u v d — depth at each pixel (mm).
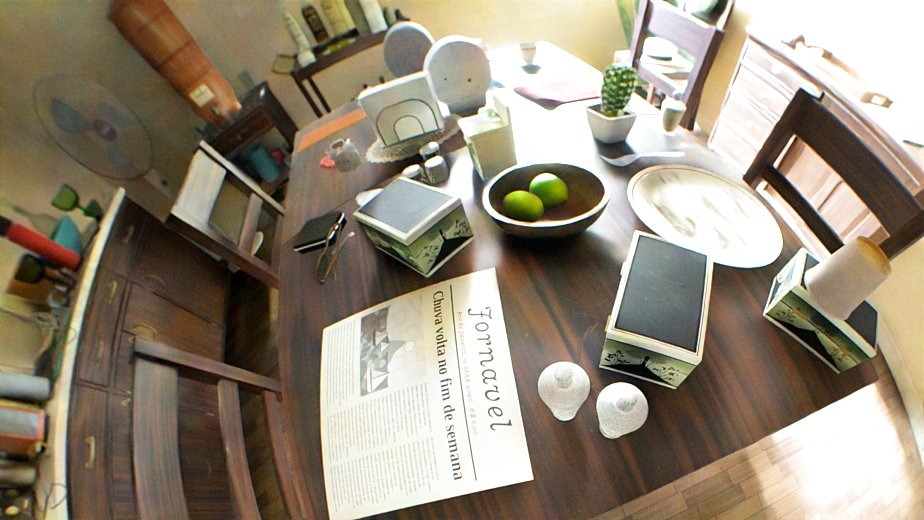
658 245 265
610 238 349
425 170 357
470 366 333
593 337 342
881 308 1001
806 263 266
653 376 324
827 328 289
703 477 1099
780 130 297
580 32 766
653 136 362
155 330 536
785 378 341
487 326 335
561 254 347
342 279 348
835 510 1094
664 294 262
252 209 396
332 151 293
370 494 328
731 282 347
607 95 258
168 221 202
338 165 328
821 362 343
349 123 370
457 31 624
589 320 343
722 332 343
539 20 661
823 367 343
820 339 313
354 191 357
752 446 1103
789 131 289
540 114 365
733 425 339
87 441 316
